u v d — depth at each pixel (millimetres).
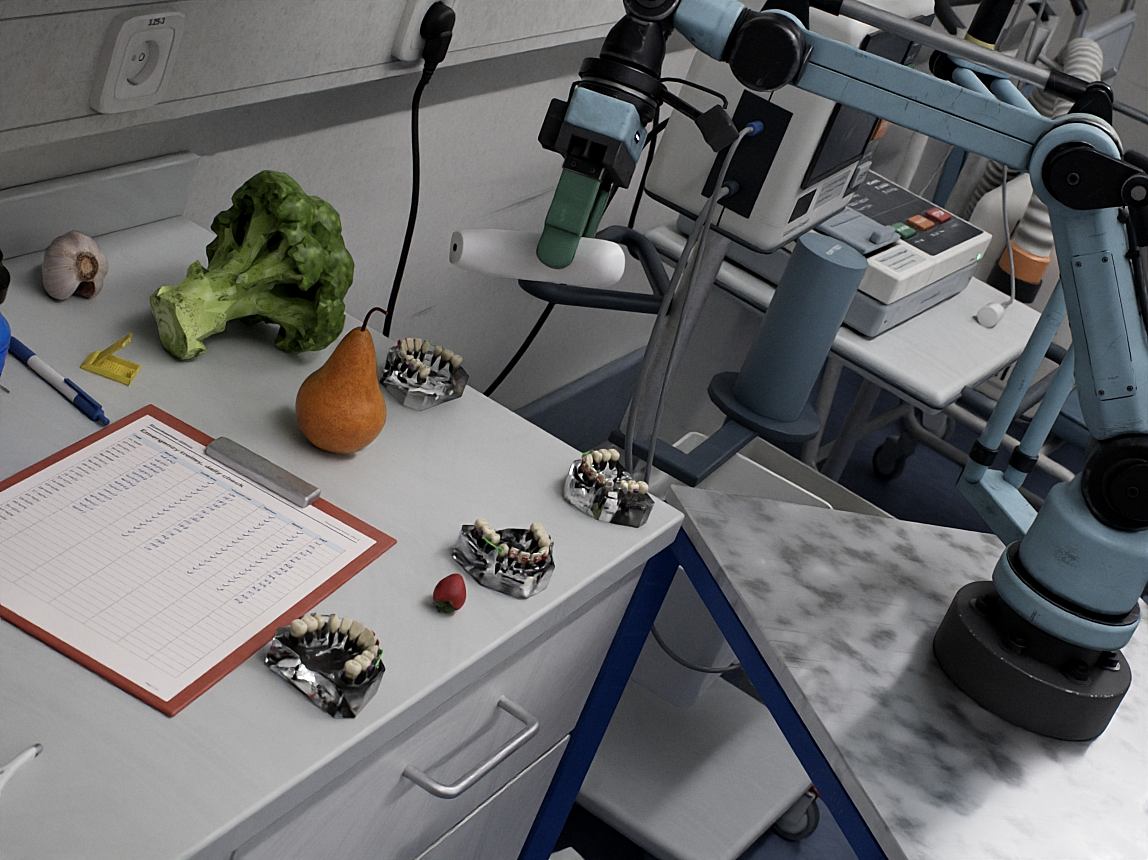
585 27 2416
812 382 2292
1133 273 1618
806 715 1605
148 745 1265
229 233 1755
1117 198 1560
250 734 1310
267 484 1565
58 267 1699
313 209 1717
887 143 4130
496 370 2906
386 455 1689
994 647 1694
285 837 1357
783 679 1641
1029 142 1619
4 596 1335
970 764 1612
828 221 2451
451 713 1535
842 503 2915
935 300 2590
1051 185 1569
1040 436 1865
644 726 2912
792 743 1619
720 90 1888
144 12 1649
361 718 1366
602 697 1921
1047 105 3116
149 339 1716
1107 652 1735
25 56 1558
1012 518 1822
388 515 1606
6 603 1329
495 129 2502
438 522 1625
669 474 2136
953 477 4471
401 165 2334
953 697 1695
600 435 3386
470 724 1591
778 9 1648
